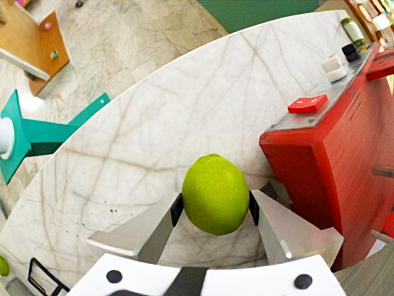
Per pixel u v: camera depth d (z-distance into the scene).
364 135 0.085
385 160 0.097
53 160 0.142
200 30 0.965
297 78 0.177
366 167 0.087
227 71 0.164
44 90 0.768
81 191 0.148
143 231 0.075
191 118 0.161
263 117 0.171
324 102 0.099
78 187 0.148
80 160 0.147
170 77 0.157
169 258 0.163
